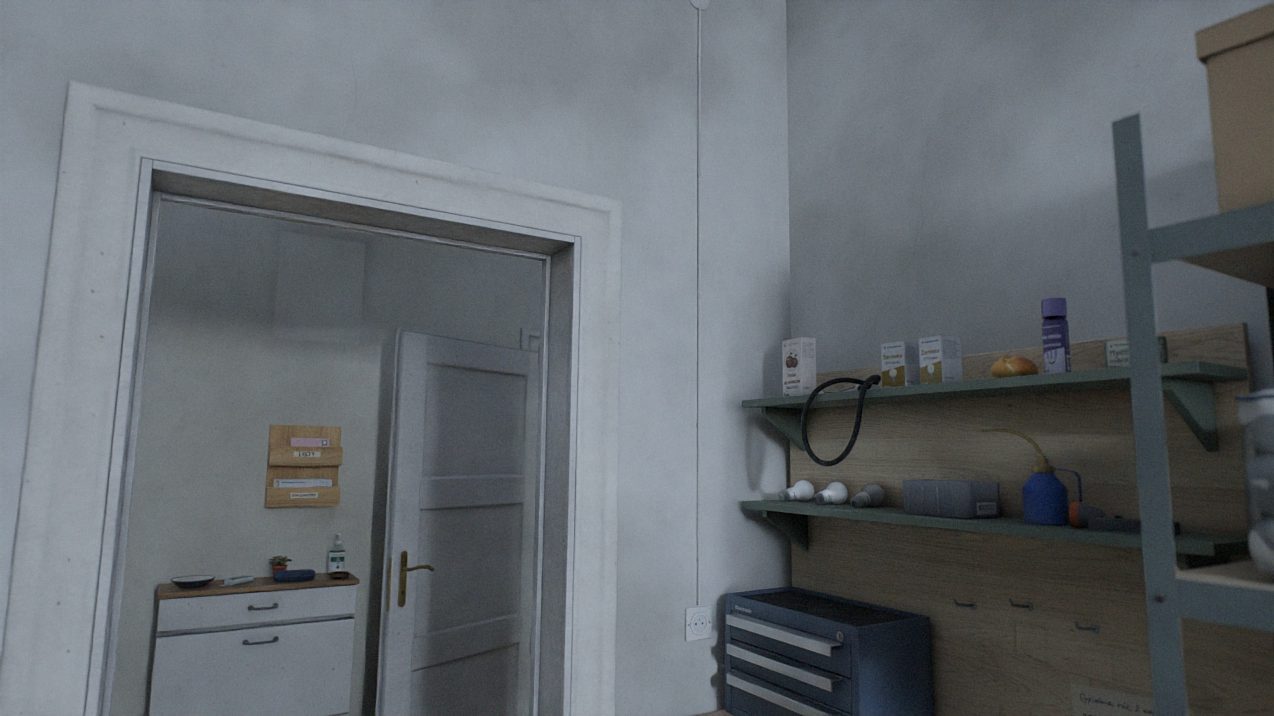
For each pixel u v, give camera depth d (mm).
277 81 1581
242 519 3249
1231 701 1248
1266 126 918
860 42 2130
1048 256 1613
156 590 3061
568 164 1933
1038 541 1545
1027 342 1638
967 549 1681
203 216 3291
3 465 1283
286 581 3120
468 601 3487
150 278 1527
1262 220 867
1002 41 1747
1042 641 1522
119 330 1373
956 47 1854
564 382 1883
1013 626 1576
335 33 1655
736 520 2100
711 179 2181
